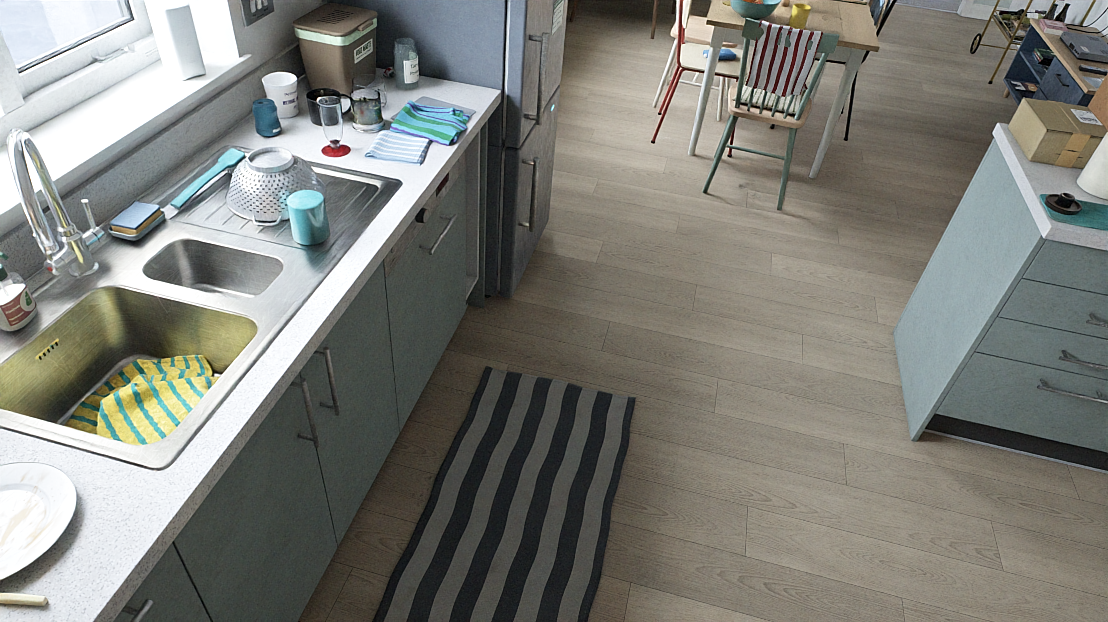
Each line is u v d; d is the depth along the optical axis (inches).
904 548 85.62
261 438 53.39
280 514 59.25
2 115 59.73
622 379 103.40
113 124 64.34
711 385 103.80
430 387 99.51
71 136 62.24
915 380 101.77
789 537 85.59
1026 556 86.03
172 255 62.02
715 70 144.06
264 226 64.56
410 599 76.11
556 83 109.52
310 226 61.84
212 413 47.93
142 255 59.91
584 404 98.82
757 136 165.68
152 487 43.45
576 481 89.08
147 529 41.35
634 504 87.47
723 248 130.34
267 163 65.88
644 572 80.77
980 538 87.47
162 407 55.05
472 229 102.72
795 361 108.96
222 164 69.34
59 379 54.75
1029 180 81.86
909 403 102.07
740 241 132.46
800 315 117.41
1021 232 80.62
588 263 123.90
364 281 61.58
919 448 97.65
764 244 132.29
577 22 214.33
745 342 111.40
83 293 55.87
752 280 123.66
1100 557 86.70
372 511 84.11
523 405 97.91
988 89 197.82
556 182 143.58
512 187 99.31
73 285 56.48
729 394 102.70
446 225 81.08
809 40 120.04
